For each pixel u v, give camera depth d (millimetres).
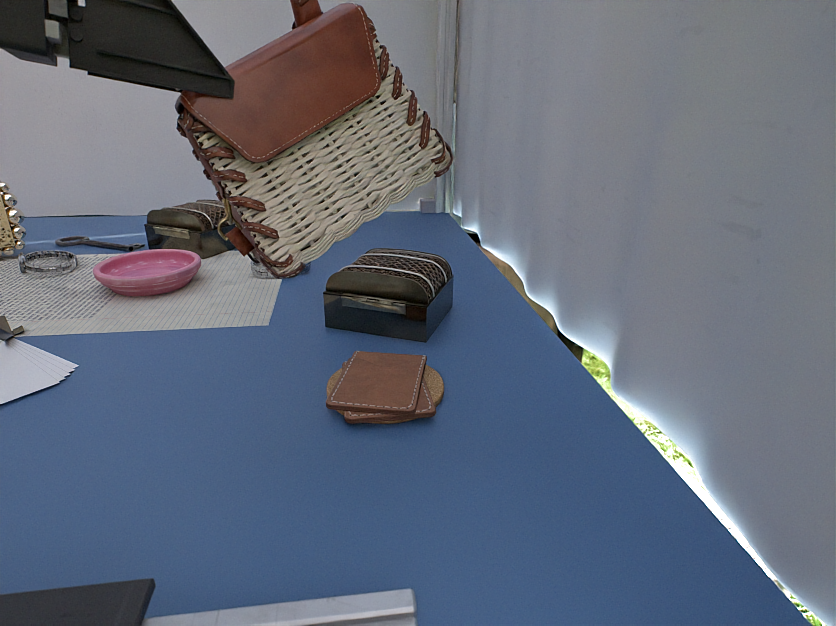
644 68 414
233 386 458
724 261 333
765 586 279
